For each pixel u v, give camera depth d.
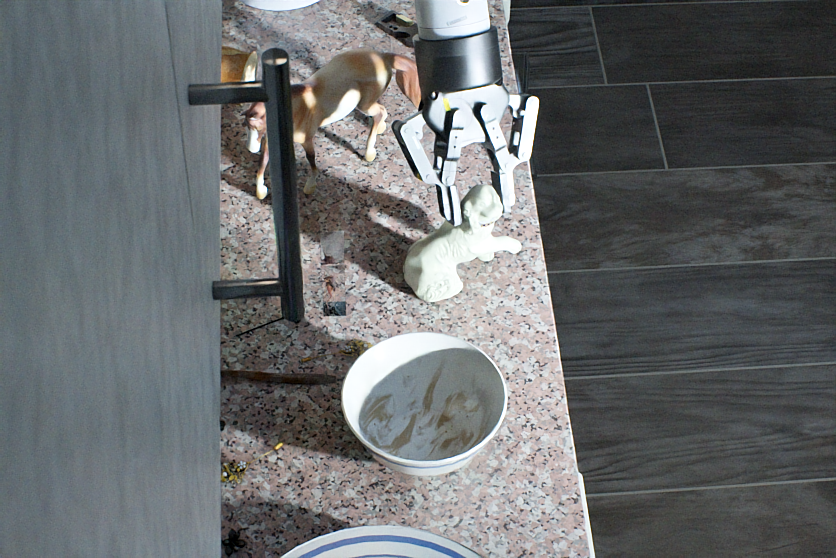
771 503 2.582
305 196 1.739
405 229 1.711
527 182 1.752
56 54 0.376
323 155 1.776
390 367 1.548
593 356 2.763
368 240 1.702
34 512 0.320
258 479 1.521
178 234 0.673
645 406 2.699
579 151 3.058
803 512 2.571
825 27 3.278
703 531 2.551
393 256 1.688
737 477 2.613
